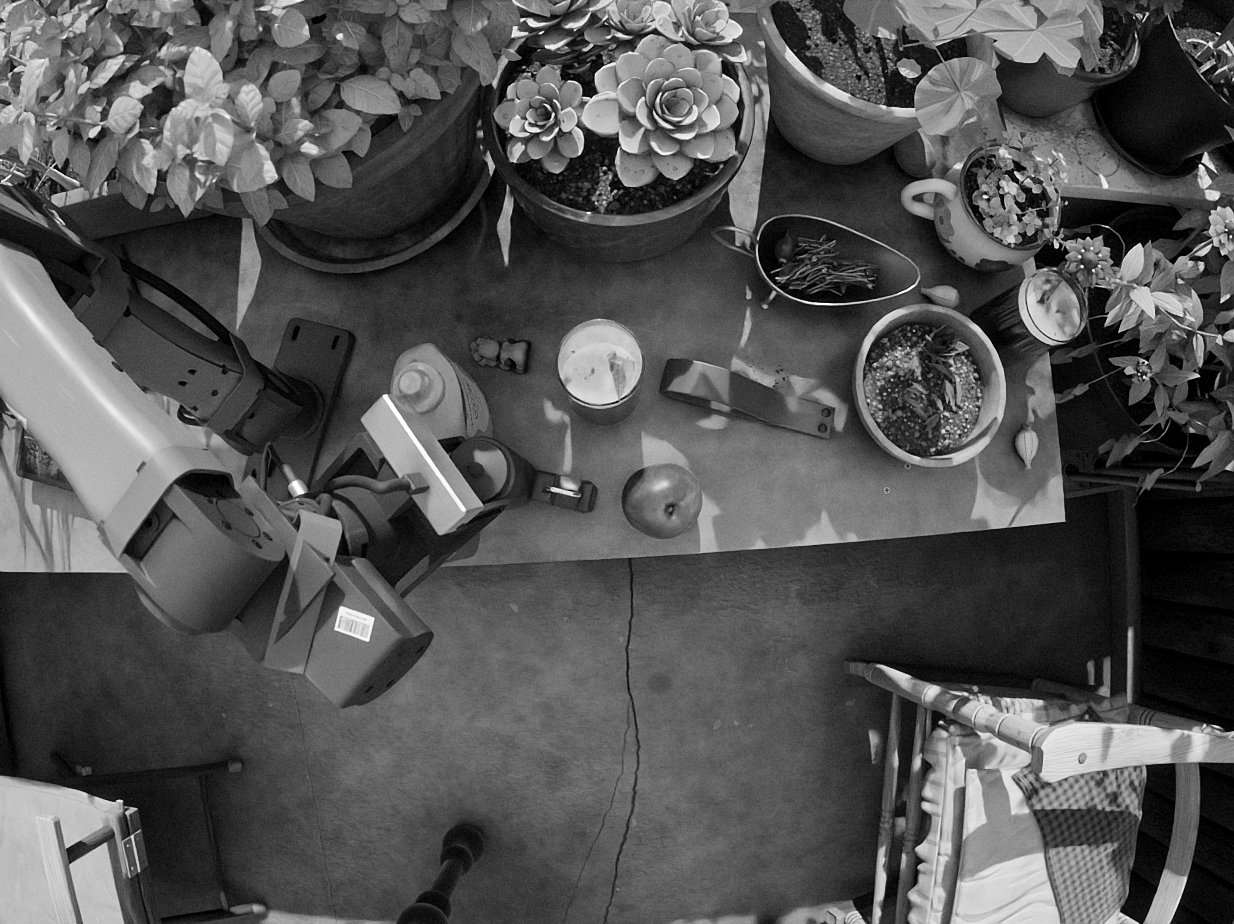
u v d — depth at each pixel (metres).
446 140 0.583
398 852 1.437
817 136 0.674
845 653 1.475
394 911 1.425
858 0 0.462
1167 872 0.988
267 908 1.422
